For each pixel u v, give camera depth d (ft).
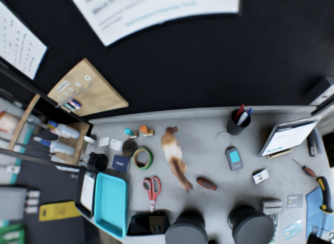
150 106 1.329
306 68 0.463
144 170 1.258
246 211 0.632
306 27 0.228
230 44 0.530
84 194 1.209
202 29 0.469
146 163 1.297
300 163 0.755
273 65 0.575
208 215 0.847
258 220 0.457
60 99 1.024
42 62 0.467
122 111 1.472
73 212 2.473
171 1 0.316
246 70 0.699
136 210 1.013
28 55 0.325
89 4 0.247
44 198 1.631
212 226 0.771
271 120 1.128
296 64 0.479
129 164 1.340
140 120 1.619
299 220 0.457
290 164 0.807
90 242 1.864
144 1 0.306
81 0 0.211
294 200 0.598
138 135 1.523
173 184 1.105
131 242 0.785
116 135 1.635
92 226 2.236
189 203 0.962
